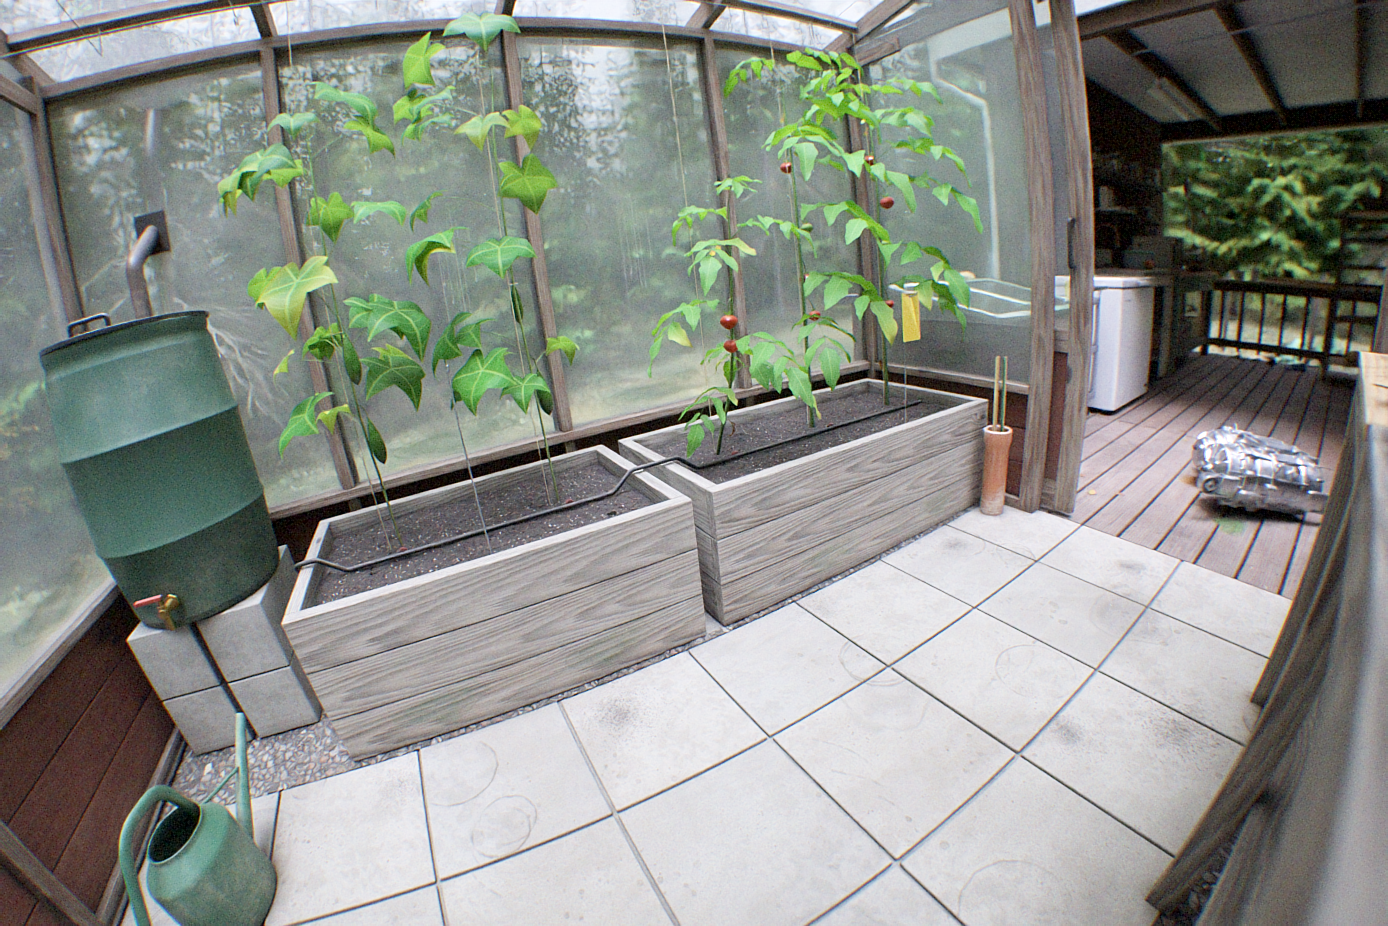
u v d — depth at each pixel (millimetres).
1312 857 90
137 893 506
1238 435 1550
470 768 1084
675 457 1615
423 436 8367
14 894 457
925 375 2143
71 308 1015
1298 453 1334
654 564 1345
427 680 1141
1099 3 1837
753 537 1469
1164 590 1231
